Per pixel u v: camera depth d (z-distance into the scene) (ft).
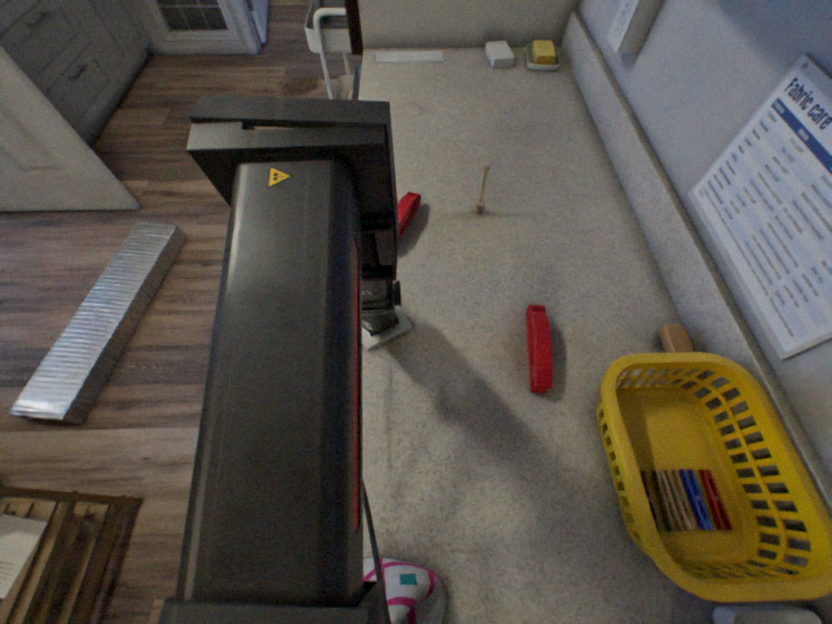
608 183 2.600
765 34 1.588
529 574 1.453
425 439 1.711
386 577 1.324
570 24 3.348
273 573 0.345
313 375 0.411
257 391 0.404
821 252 1.372
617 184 2.595
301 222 0.480
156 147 7.518
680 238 2.027
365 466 1.651
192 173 7.125
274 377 0.409
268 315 0.435
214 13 8.753
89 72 7.328
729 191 1.764
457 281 2.166
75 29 7.009
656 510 1.527
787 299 1.500
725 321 1.745
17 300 5.643
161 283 5.816
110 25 7.836
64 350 4.872
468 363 1.904
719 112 1.832
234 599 0.338
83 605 3.527
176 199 6.764
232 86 8.670
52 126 5.190
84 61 7.191
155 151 7.454
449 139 2.843
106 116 7.958
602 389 1.550
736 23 1.728
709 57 1.886
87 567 3.689
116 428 4.682
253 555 0.350
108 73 7.759
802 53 1.441
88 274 5.898
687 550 1.485
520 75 3.315
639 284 2.161
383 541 1.506
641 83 2.442
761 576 1.279
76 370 4.740
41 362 4.807
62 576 3.659
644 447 1.685
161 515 4.196
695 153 1.991
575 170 2.668
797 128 1.449
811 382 1.431
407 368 1.888
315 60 9.288
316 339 0.425
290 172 0.508
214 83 8.731
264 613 0.326
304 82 8.769
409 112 3.020
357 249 0.582
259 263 0.458
